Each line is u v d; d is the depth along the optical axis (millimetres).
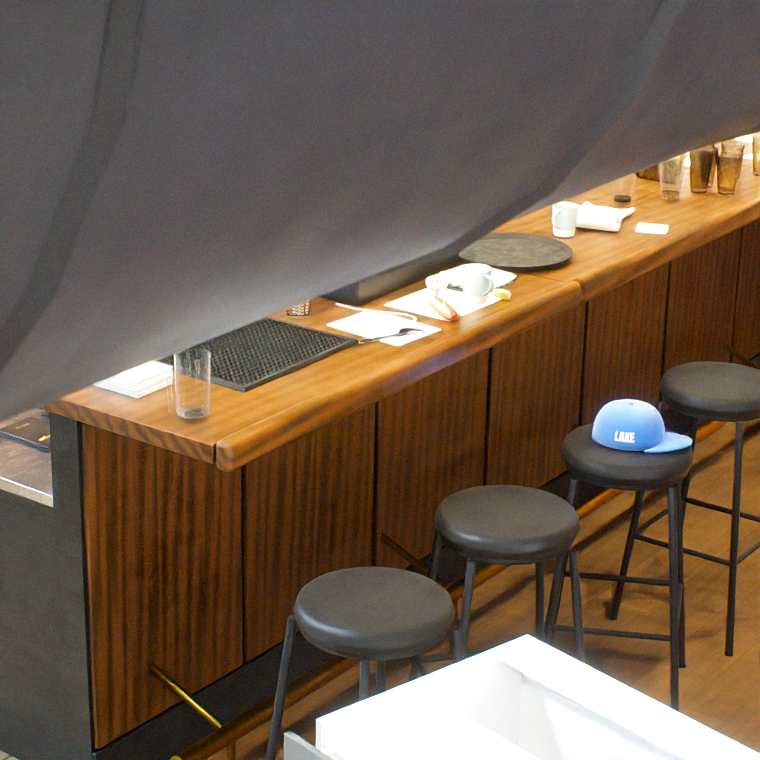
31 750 4952
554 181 738
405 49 564
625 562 5761
